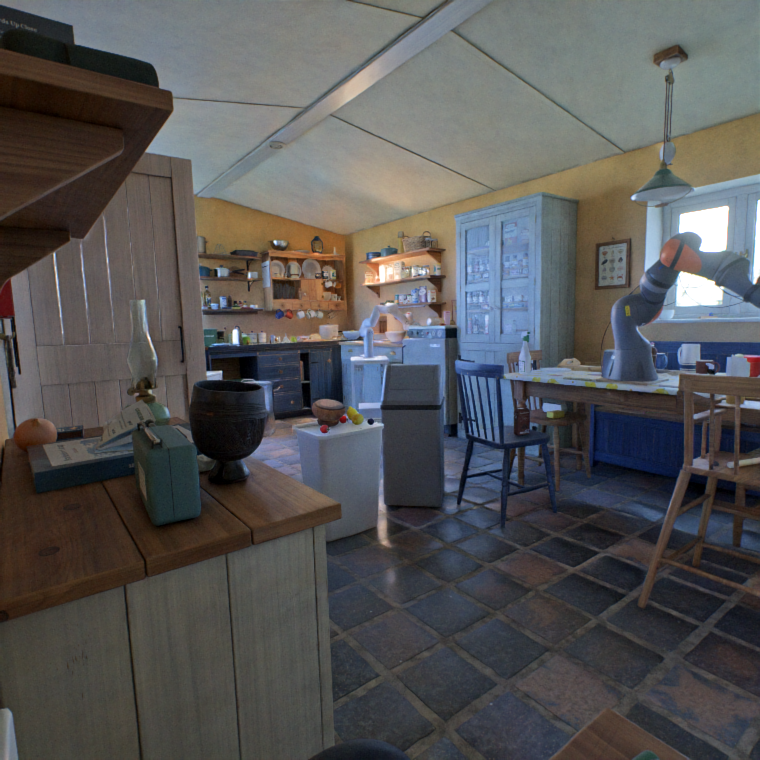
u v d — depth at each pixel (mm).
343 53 2652
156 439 623
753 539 2388
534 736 1296
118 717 556
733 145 3076
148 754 580
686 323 3389
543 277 3758
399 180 4566
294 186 5002
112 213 2336
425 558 2284
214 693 623
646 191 2697
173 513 630
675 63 2508
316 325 6570
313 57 2643
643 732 337
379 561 2267
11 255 1078
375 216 5720
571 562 2211
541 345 3817
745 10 2198
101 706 545
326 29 2373
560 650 1631
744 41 2386
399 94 3145
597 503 2902
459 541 2456
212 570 608
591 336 3959
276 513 667
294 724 700
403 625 1785
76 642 524
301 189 5069
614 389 2592
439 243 5250
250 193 5355
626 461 3400
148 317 2468
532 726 1328
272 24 2253
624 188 3638
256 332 6073
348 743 119
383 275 5876
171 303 2528
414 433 2841
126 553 561
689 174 3287
